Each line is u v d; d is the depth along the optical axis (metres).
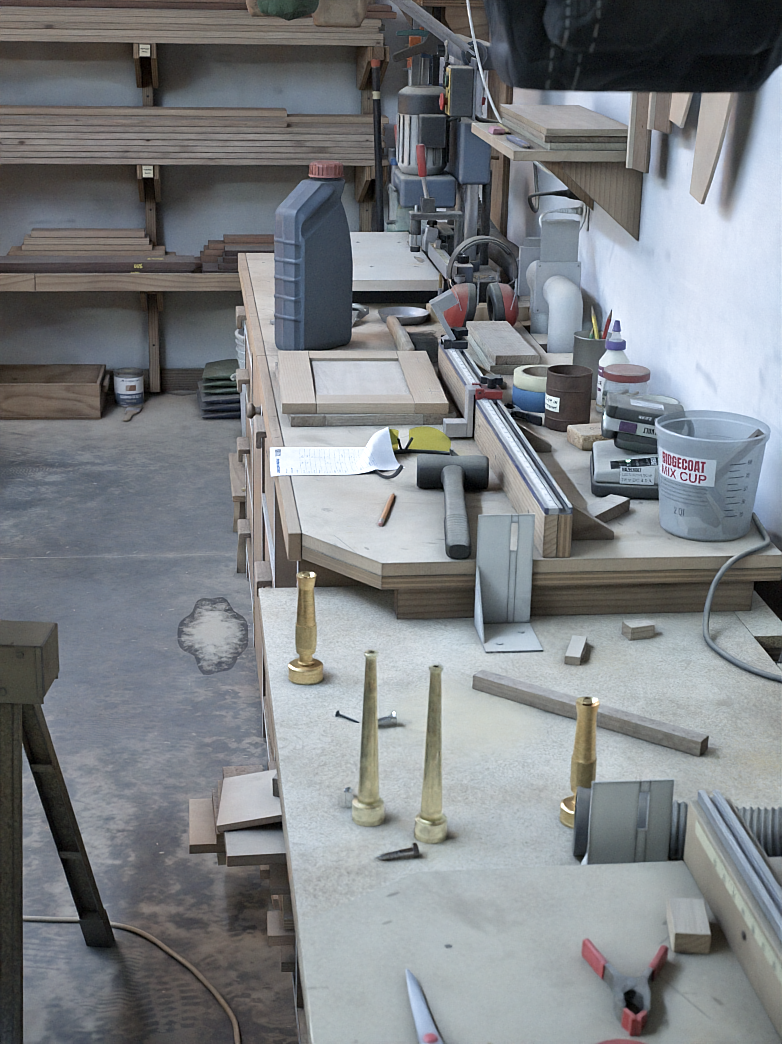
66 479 5.459
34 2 5.808
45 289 5.925
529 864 1.701
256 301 3.824
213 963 2.916
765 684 2.125
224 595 4.533
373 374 3.082
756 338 2.529
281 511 2.515
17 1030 2.400
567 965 1.376
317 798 1.822
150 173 5.866
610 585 2.321
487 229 3.995
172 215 6.316
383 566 2.251
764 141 2.478
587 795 1.698
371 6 5.934
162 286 5.967
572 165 3.115
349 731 1.977
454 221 4.064
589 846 1.554
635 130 3.003
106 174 6.242
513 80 1.126
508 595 2.277
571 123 3.145
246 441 4.306
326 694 2.071
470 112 3.717
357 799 1.774
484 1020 1.304
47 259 5.986
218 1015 2.777
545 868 1.519
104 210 6.282
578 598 2.322
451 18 4.557
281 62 6.184
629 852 1.561
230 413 6.162
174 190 6.288
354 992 1.335
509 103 4.367
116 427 6.040
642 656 2.200
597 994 1.339
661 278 3.028
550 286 3.434
